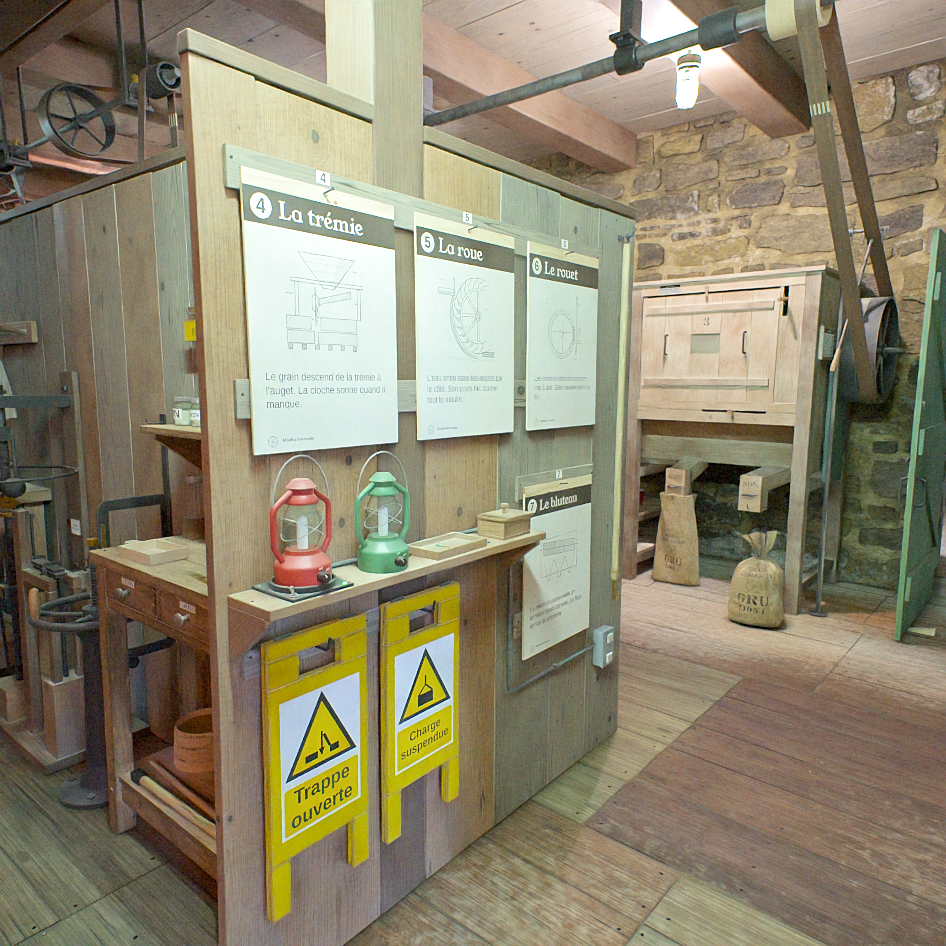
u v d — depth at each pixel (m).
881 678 3.254
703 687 3.129
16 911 1.831
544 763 2.335
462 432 1.825
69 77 4.019
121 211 2.442
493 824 2.144
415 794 1.852
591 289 2.251
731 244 5.045
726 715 2.877
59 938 1.745
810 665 3.385
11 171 3.829
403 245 1.641
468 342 1.814
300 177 1.399
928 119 4.269
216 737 1.402
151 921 1.791
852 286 3.442
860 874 1.981
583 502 2.336
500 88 4.167
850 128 3.173
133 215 2.392
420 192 1.667
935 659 3.489
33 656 2.595
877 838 2.134
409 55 1.604
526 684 2.184
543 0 3.549
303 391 1.436
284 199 1.368
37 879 1.944
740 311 4.125
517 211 1.956
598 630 2.501
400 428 1.687
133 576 1.862
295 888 1.576
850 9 3.655
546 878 1.941
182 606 1.733
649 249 5.440
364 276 1.534
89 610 2.249
